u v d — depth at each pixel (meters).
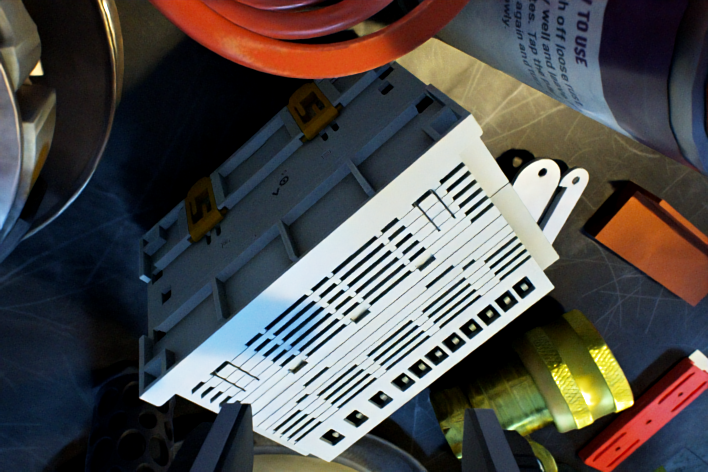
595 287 0.346
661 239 0.326
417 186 0.155
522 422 0.312
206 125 0.225
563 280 0.334
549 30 0.126
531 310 0.340
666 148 0.110
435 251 0.171
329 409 0.198
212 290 0.183
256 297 0.159
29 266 0.235
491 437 0.126
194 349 0.163
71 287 0.245
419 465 0.364
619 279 0.348
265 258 0.175
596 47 0.112
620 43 0.105
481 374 0.329
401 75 0.190
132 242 0.242
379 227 0.159
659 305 0.375
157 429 0.248
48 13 0.169
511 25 0.140
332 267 0.162
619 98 0.112
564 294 0.341
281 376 0.181
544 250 0.201
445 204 0.162
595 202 0.308
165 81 0.212
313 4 0.165
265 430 0.193
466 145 0.153
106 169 0.223
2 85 0.124
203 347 0.163
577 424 0.307
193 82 0.215
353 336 0.181
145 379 0.171
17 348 0.254
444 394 0.330
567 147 0.282
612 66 0.109
